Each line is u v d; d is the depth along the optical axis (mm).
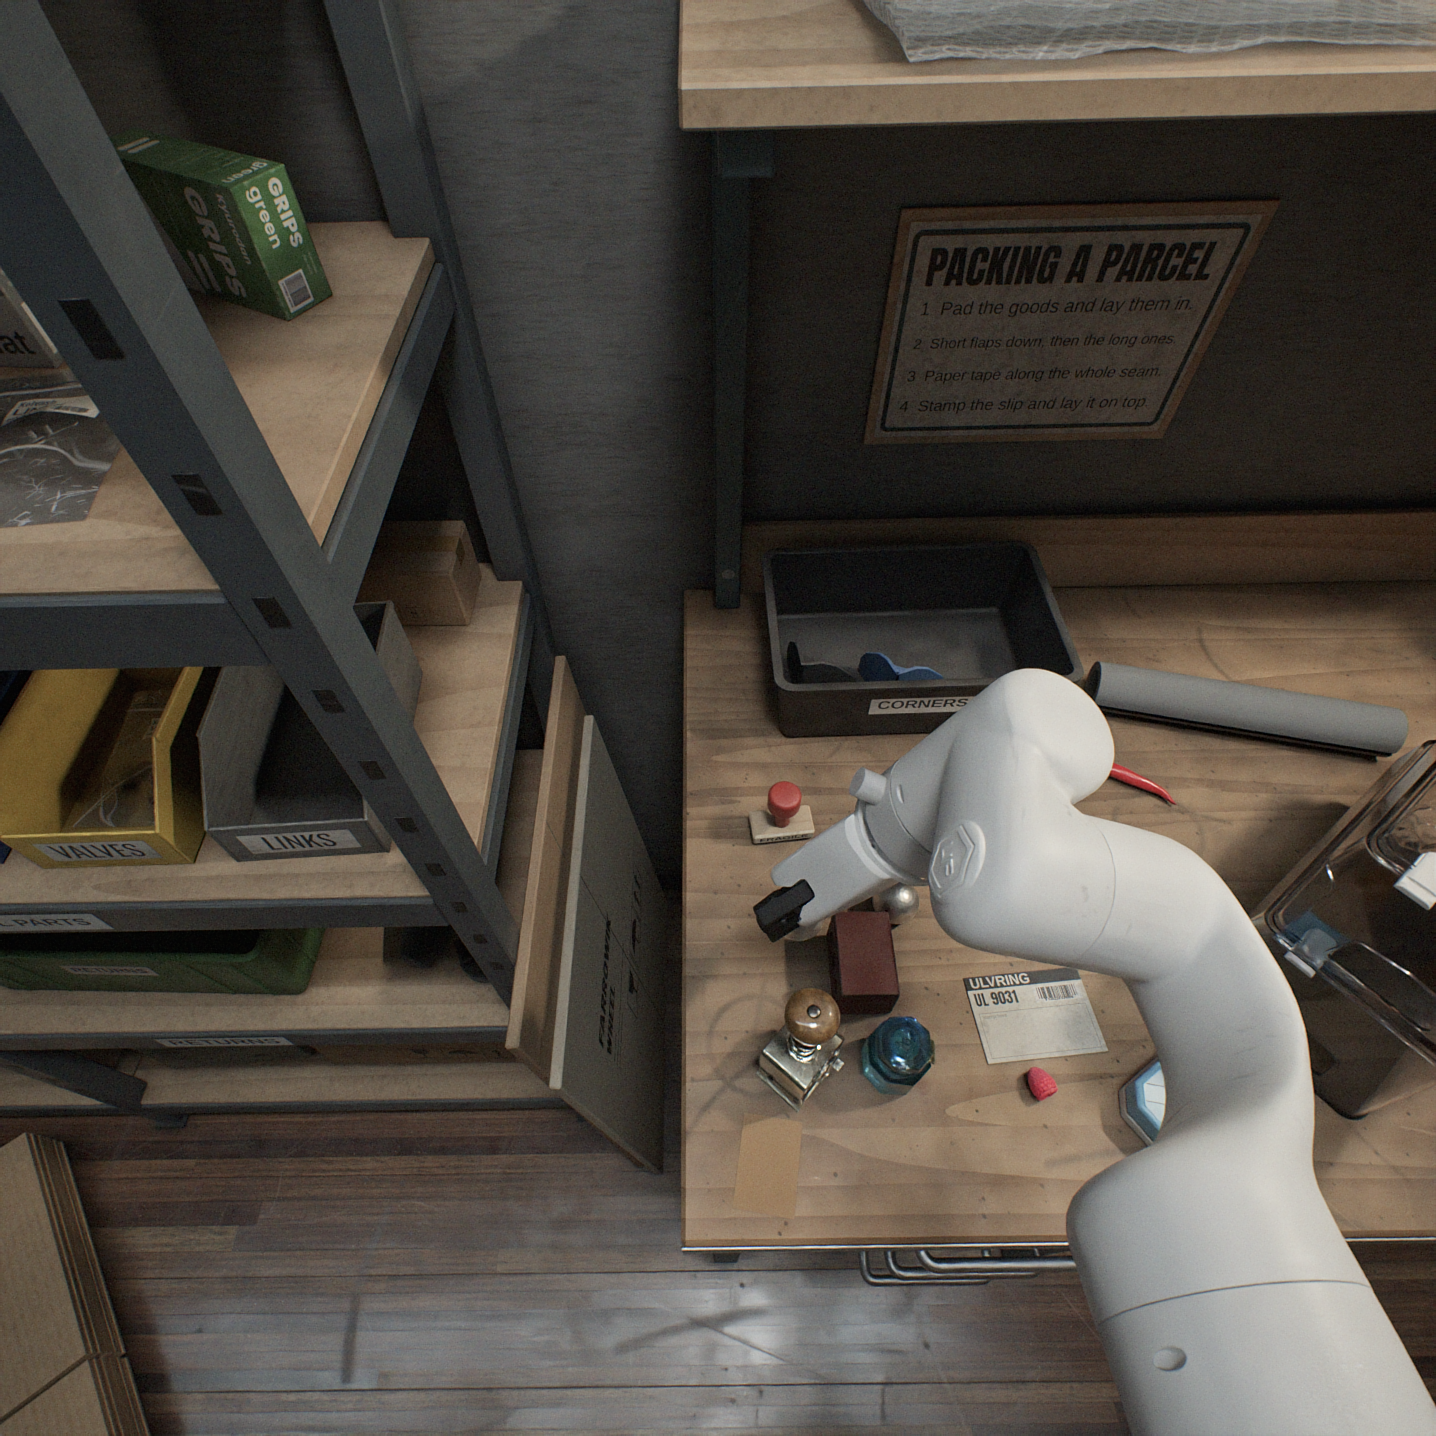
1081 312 760
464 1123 1497
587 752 1162
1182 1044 371
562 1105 1418
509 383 816
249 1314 1332
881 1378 1270
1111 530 952
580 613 1083
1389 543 973
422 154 616
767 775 869
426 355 629
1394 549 980
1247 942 363
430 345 638
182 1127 1499
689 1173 647
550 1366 1286
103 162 286
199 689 766
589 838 1117
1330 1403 220
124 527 451
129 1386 1265
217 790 721
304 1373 1286
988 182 676
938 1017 716
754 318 766
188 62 606
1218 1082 336
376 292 606
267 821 772
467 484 914
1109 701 879
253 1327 1322
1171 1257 253
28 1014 1070
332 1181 1445
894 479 915
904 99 399
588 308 756
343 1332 1316
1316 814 830
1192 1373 236
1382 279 743
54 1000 1081
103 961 966
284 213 549
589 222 697
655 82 619
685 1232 624
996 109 403
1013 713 400
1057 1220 624
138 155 549
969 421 851
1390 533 960
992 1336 1299
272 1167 1459
